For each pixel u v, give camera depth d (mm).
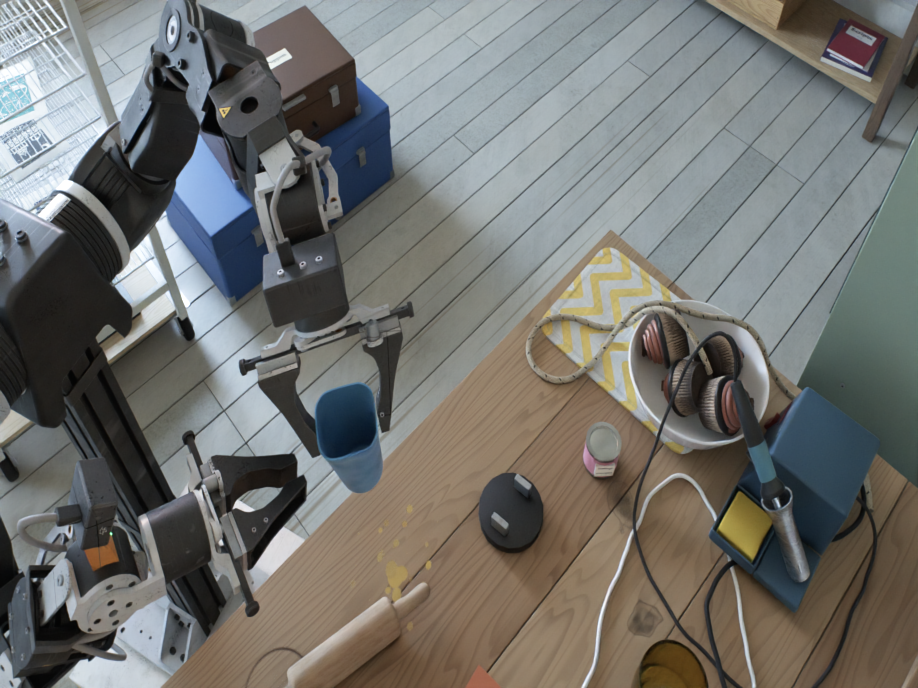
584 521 967
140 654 1313
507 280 2404
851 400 1136
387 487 995
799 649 880
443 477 1002
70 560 632
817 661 873
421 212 2567
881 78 2740
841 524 882
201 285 2400
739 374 1014
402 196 2609
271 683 864
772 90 2905
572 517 970
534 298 2364
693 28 3124
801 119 2813
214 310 2346
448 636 891
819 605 907
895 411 1083
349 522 969
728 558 936
